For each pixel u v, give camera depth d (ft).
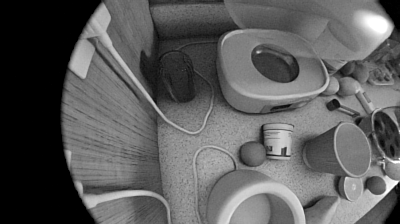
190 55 1.134
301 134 1.052
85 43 0.272
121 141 0.438
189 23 1.079
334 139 0.669
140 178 0.517
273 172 0.897
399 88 1.826
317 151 0.793
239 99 0.827
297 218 0.449
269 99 0.790
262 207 0.658
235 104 0.909
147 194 0.428
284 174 0.906
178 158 0.814
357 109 1.317
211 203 0.549
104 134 0.352
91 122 0.303
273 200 0.617
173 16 0.975
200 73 1.082
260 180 0.491
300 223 0.440
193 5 0.940
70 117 0.233
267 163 0.913
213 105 0.997
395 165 0.968
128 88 0.542
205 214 0.724
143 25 0.753
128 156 0.466
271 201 0.650
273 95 0.795
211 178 0.810
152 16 0.915
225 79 0.794
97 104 0.336
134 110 0.578
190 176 0.789
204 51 1.181
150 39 0.888
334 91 1.151
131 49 0.589
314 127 1.103
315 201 0.869
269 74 1.018
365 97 1.311
